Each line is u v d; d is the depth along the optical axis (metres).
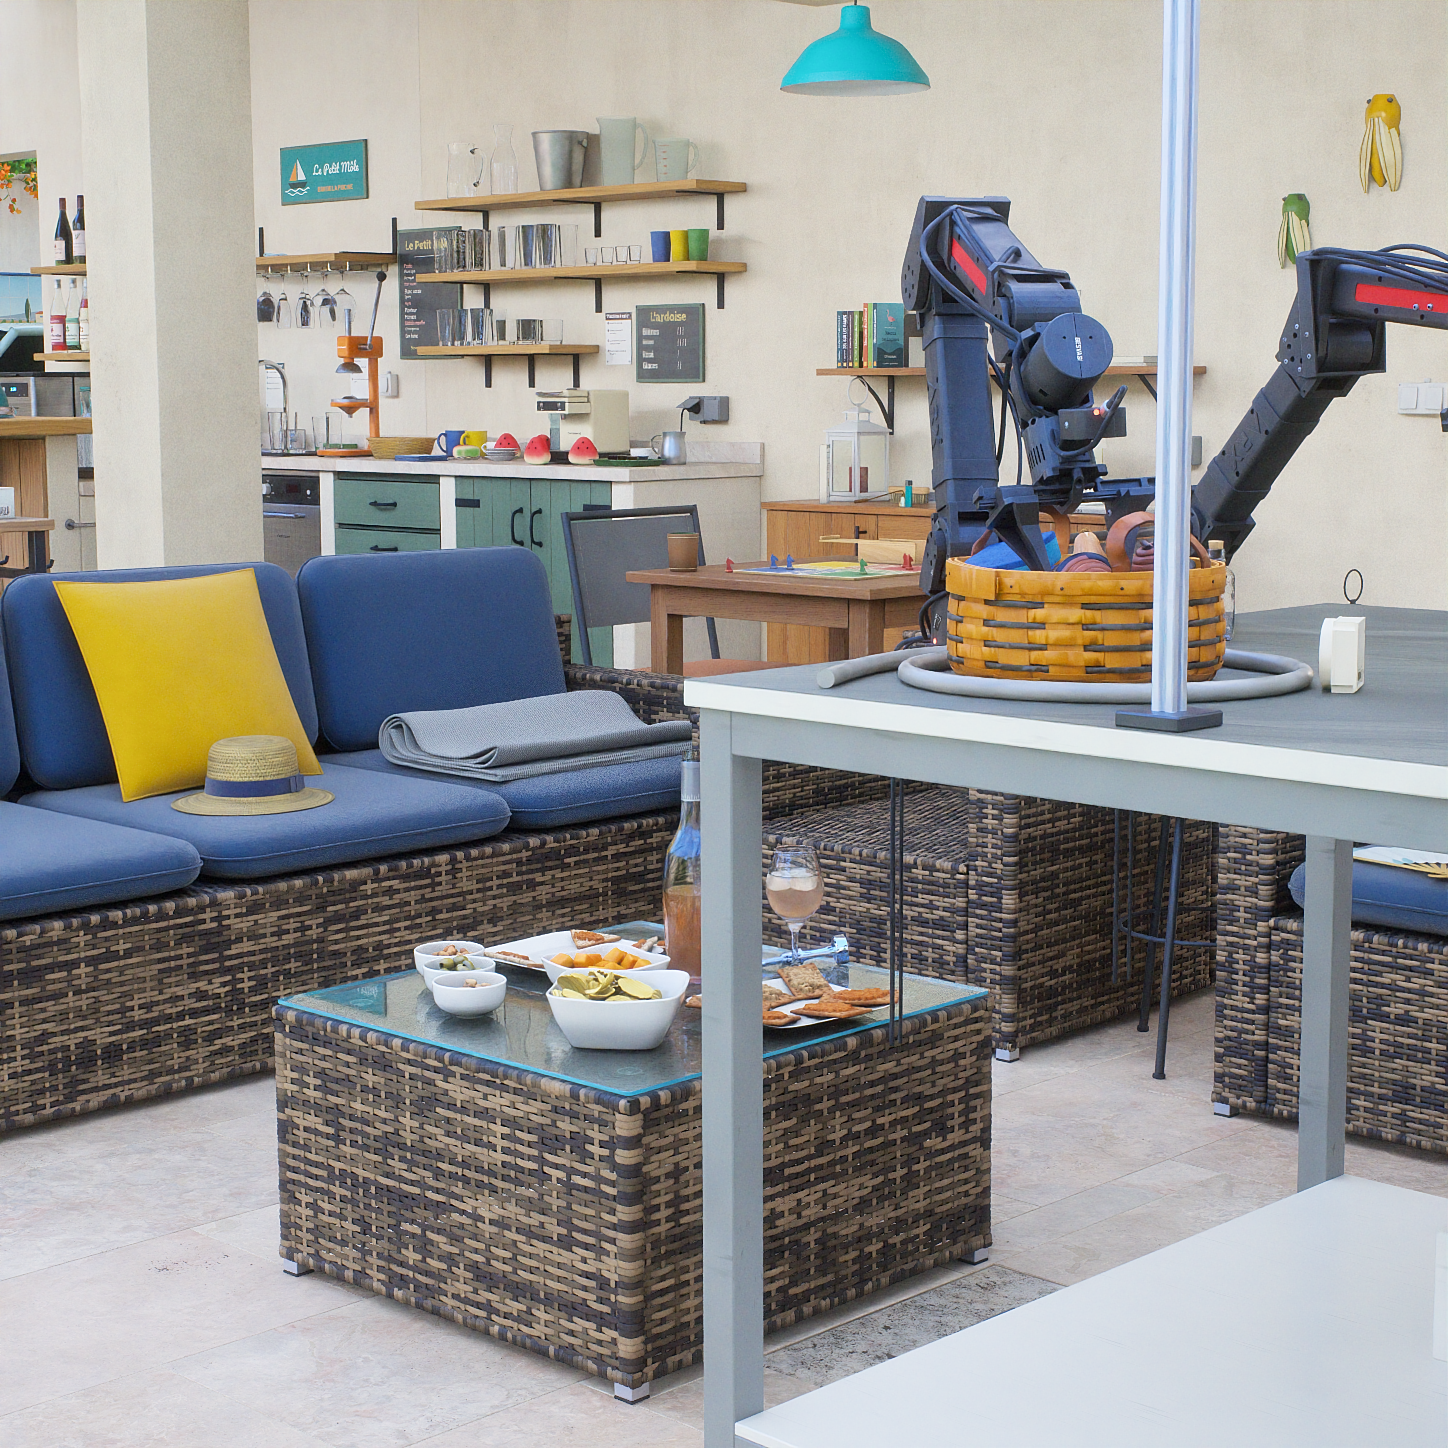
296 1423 2.959
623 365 9.001
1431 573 6.905
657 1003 3.100
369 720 5.217
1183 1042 4.628
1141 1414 2.390
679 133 8.699
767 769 4.955
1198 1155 3.958
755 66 8.427
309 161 10.100
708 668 6.275
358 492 9.164
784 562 6.247
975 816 4.483
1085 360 2.176
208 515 6.397
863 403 8.049
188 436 6.335
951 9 7.843
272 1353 3.172
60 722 4.729
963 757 2.102
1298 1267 2.781
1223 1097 4.153
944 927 4.558
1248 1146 4.003
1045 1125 4.120
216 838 4.343
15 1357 3.163
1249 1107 4.120
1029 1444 2.324
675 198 8.743
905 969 4.625
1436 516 6.878
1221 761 1.913
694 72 8.622
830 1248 3.241
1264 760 1.886
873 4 8.054
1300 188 7.066
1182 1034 4.685
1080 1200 3.745
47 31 11.339
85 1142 4.053
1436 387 6.800
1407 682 2.265
